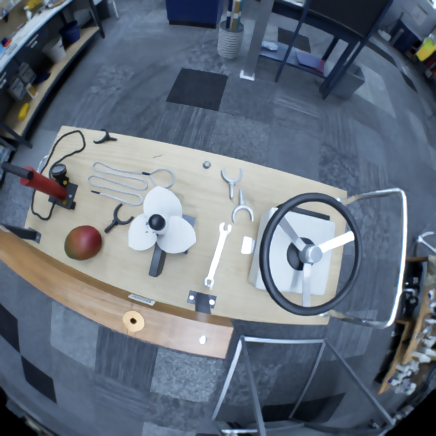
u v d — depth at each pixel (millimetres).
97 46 1953
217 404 1031
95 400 942
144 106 1688
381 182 1642
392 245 1471
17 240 334
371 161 1696
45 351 1028
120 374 1079
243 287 606
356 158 1686
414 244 1406
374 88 2059
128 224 638
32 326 1083
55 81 1550
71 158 687
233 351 1206
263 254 430
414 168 1751
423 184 1705
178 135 1622
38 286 295
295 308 398
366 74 2135
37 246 586
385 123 1882
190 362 1165
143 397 1027
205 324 308
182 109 1694
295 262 510
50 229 609
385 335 1211
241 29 1545
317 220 563
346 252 1439
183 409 1015
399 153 1779
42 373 926
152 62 1856
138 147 711
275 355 1200
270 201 685
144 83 1766
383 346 1173
